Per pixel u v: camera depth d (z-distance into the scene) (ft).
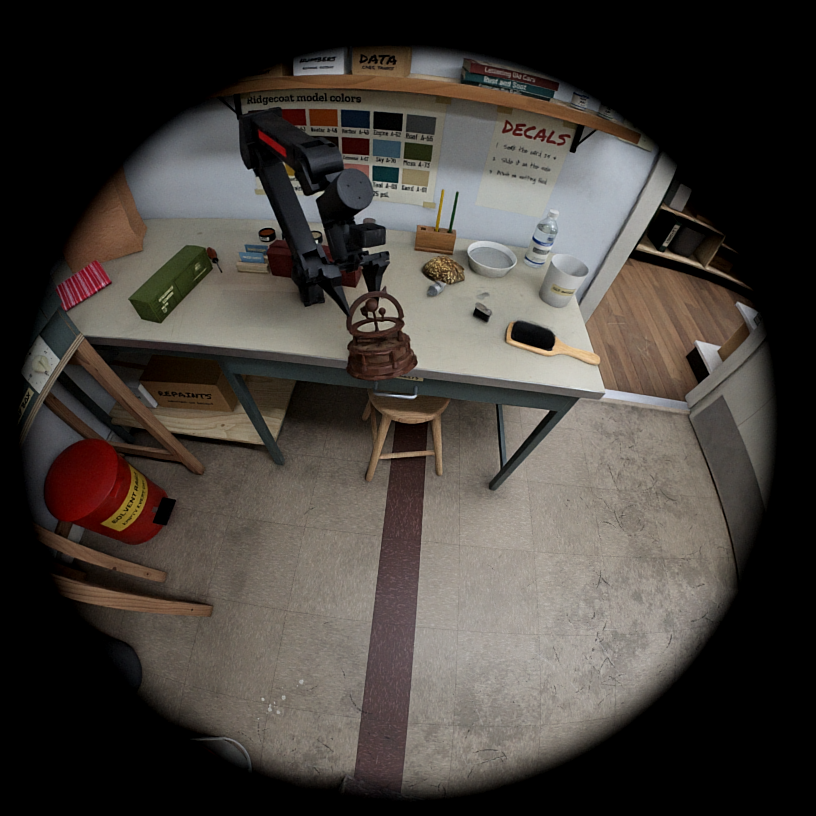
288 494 4.416
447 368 2.474
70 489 2.940
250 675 3.296
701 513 4.623
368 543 4.158
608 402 5.633
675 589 4.013
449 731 3.143
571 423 5.339
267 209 3.391
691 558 4.245
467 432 5.114
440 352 2.554
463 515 4.428
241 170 3.035
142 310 2.451
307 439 4.865
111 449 3.261
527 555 4.200
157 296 2.423
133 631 3.364
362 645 3.558
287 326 2.593
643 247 8.121
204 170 3.025
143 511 3.632
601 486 4.778
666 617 3.817
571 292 2.793
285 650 3.466
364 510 4.374
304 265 2.352
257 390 4.537
